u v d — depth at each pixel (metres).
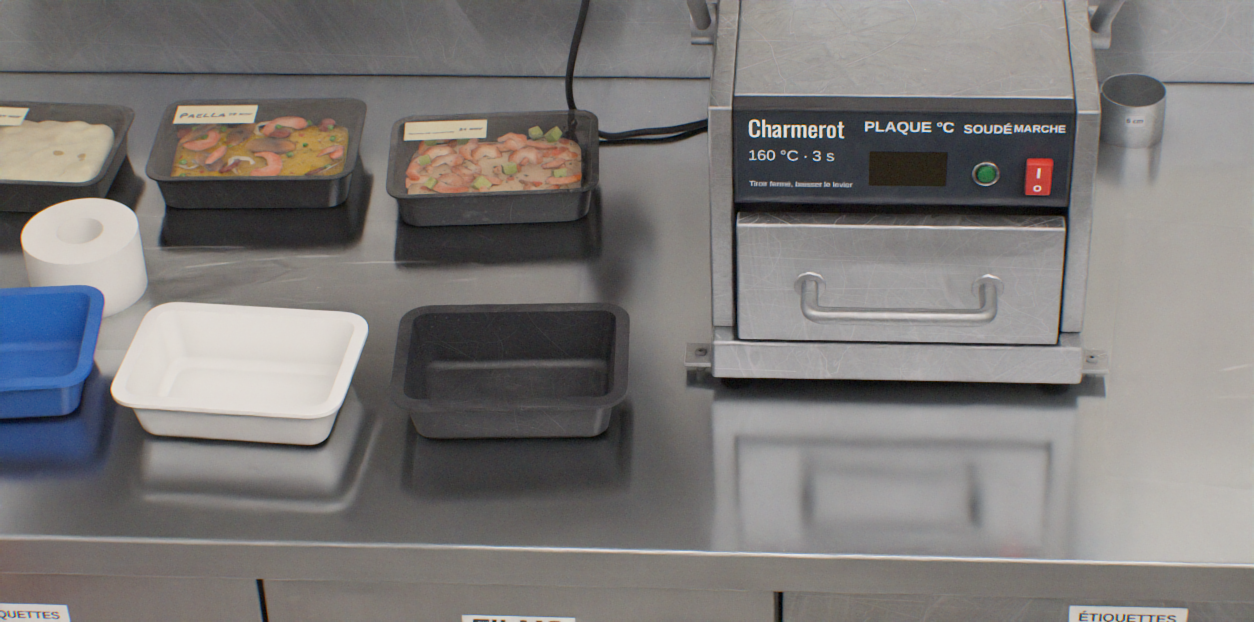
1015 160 2.085
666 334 2.281
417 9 2.582
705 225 2.408
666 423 2.185
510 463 2.151
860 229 2.108
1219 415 2.169
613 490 2.120
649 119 2.551
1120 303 2.294
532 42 2.595
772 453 2.150
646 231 2.403
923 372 2.190
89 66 2.648
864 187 2.110
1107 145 2.490
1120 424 2.165
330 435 2.187
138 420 2.211
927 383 2.215
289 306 2.331
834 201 2.120
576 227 2.412
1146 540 2.052
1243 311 2.279
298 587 2.134
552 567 2.078
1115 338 2.255
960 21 2.167
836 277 2.137
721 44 2.150
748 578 2.070
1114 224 2.388
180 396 2.233
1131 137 2.476
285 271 2.373
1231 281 2.314
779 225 2.112
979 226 2.100
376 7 2.584
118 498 2.132
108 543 2.096
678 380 2.230
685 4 2.558
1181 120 2.519
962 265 2.121
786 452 2.150
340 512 2.110
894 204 2.118
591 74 2.612
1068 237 2.125
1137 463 2.125
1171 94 2.556
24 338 2.291
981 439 2.155
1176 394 2.193
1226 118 2.519
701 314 2.302
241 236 2.418
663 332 2.283
